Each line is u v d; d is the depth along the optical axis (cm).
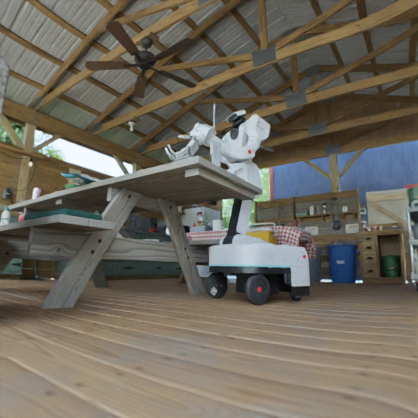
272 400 47.0
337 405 44.2
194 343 85.5
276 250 192.9
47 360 63.1
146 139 643.9
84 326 105.0
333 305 184.2
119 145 605.0
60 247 155.4
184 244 232.7
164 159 753.1
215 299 210.0
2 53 399.8
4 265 239.1
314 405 44.6
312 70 568.9
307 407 43.9
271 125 602.1
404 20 378.8
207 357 72.1
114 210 181.5
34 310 134.0
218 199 214.6
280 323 120.0
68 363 62.4
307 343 86.6
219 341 88.5
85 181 190.2
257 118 199.2
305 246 430.8
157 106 462.4
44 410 41.1
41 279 415.0
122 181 174.0
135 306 165.3
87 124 576.1
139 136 648.4
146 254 204.4
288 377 58.2
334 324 118.3
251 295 177.6
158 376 57.8
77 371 57.8
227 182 168.4
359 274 560.7
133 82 512.5
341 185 735.8
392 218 646.6
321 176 768.9
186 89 430.8
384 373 58.5
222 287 216.5
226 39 478.3
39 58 419.3
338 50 503.8
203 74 537.7
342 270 530.5
